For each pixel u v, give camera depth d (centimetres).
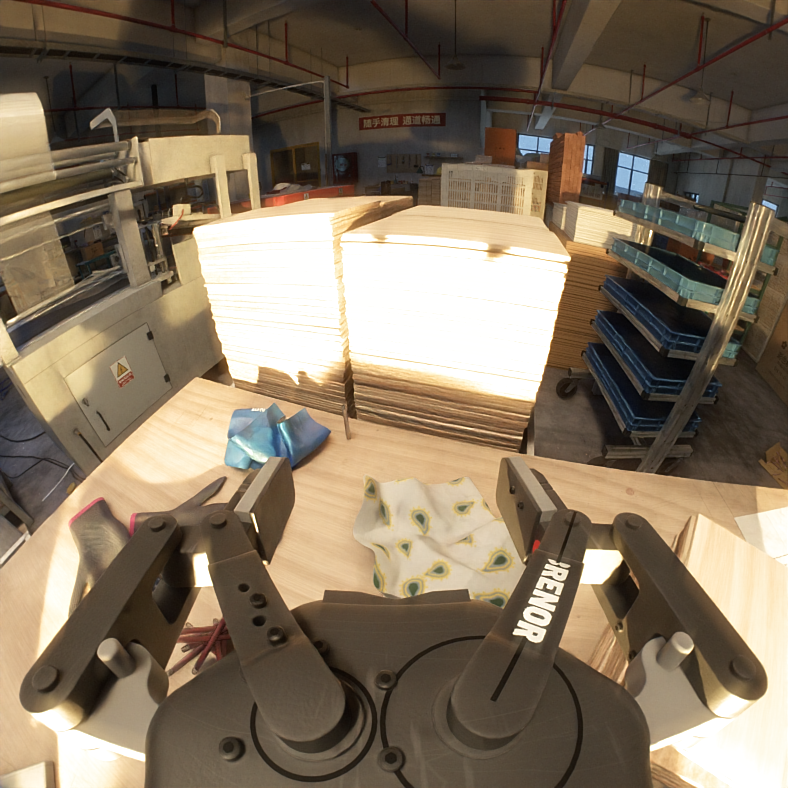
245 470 40.1
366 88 547.4
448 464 42.0
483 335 39.2
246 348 53.2
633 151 804.1
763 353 189.8
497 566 26.9
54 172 61.8
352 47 423.6
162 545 6.1
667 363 114.3
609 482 37.7
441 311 39.1
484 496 37.6
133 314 116.7
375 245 36.3
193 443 43.4
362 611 5.4
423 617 5.2
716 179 566.1
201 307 159.1
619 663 15.1
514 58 434.5
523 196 208.4
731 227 243.6
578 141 227.8
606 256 149.8
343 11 288.8
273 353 51.9
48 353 78.4
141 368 126.2
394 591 26.4
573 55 281.1
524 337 37.6
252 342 51.7
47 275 410.6
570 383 165.3
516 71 450.2
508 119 897.0
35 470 109.0
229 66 291.3
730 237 62.4
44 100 242.5
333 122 696.7
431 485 38.0
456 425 48.3
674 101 368.6
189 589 6.8
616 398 119.5
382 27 348.6
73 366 90.2
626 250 110.7
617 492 36.2
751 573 13.9
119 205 98.1
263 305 46.7
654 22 203.5
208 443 43.7
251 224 39.4
